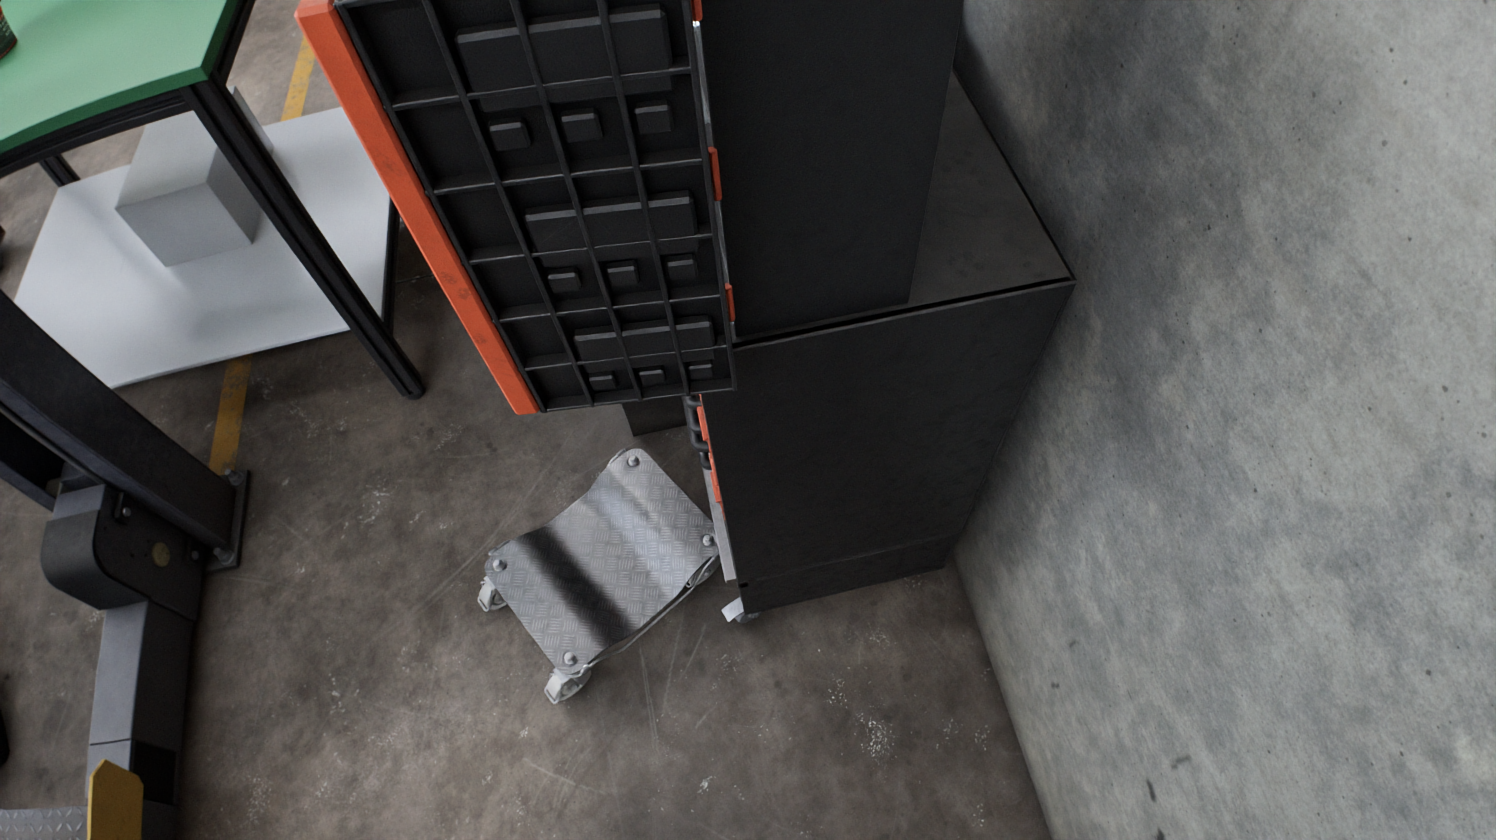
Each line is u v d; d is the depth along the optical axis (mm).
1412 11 379
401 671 1435
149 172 1568
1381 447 478
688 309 589
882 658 1436
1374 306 462
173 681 1355
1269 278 553
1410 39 387
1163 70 616
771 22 454
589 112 424
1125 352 775
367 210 1748
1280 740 633
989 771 1329
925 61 502
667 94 428
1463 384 406
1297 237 516
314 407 1750
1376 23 406
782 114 512
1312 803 599
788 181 563
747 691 1410
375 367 1805
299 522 1599
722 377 672
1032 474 1069
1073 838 1169
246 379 1797
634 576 1441
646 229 498
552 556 1444
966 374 836
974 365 824
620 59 393
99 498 1258
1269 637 629
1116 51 674
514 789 1326
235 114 1103
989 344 795
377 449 1688
